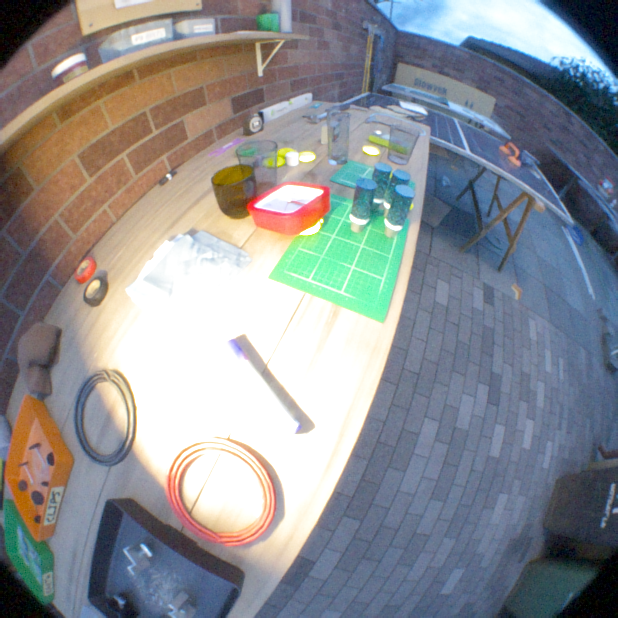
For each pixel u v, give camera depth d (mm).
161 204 445
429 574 586
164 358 282
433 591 512
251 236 378
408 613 449
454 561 600
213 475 215
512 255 1578
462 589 468
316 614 509
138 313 312
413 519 777
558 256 1648
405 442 973
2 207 141
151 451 222
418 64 2015
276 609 526
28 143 133
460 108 1908
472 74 1679
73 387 249
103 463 194
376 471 916
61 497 151
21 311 258
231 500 202
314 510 199
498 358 1146
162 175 534
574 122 1017
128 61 155
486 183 2197
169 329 278
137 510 166
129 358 278
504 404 1009
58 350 274
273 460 227
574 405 906
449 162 2361
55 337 269
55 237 305
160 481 205
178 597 108
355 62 1194
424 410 1042
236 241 373
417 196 444
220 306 316
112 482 192
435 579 559
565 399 946
